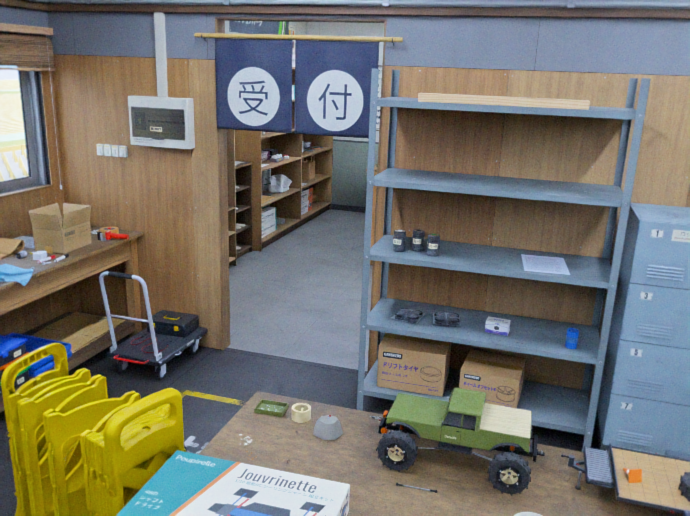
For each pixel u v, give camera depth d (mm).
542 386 3565
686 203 3154
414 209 3569
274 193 7038
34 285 3333
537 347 3137
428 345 3458
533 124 3269
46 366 3532
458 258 3224
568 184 3201
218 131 3796
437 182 3120
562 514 1608
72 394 2242
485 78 3279
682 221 2830
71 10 3844
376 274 3738
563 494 1685
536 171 3324
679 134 3085
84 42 3908
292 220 7409
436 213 3538
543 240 3405
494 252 3357
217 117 3727
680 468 1717
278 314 4843
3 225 3795
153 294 4246
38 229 3589
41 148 4058
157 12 3692
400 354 3409
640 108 2702
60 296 4331
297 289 5404
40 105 4002
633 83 3082
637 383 3006
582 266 3165
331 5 3412
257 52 3554
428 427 1740
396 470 1761
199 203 3963
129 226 4161
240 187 6159
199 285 4120
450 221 3527
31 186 4042
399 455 1759
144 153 3986
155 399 1984
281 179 7081
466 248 3414
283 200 7470
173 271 4151
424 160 3481
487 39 3228
